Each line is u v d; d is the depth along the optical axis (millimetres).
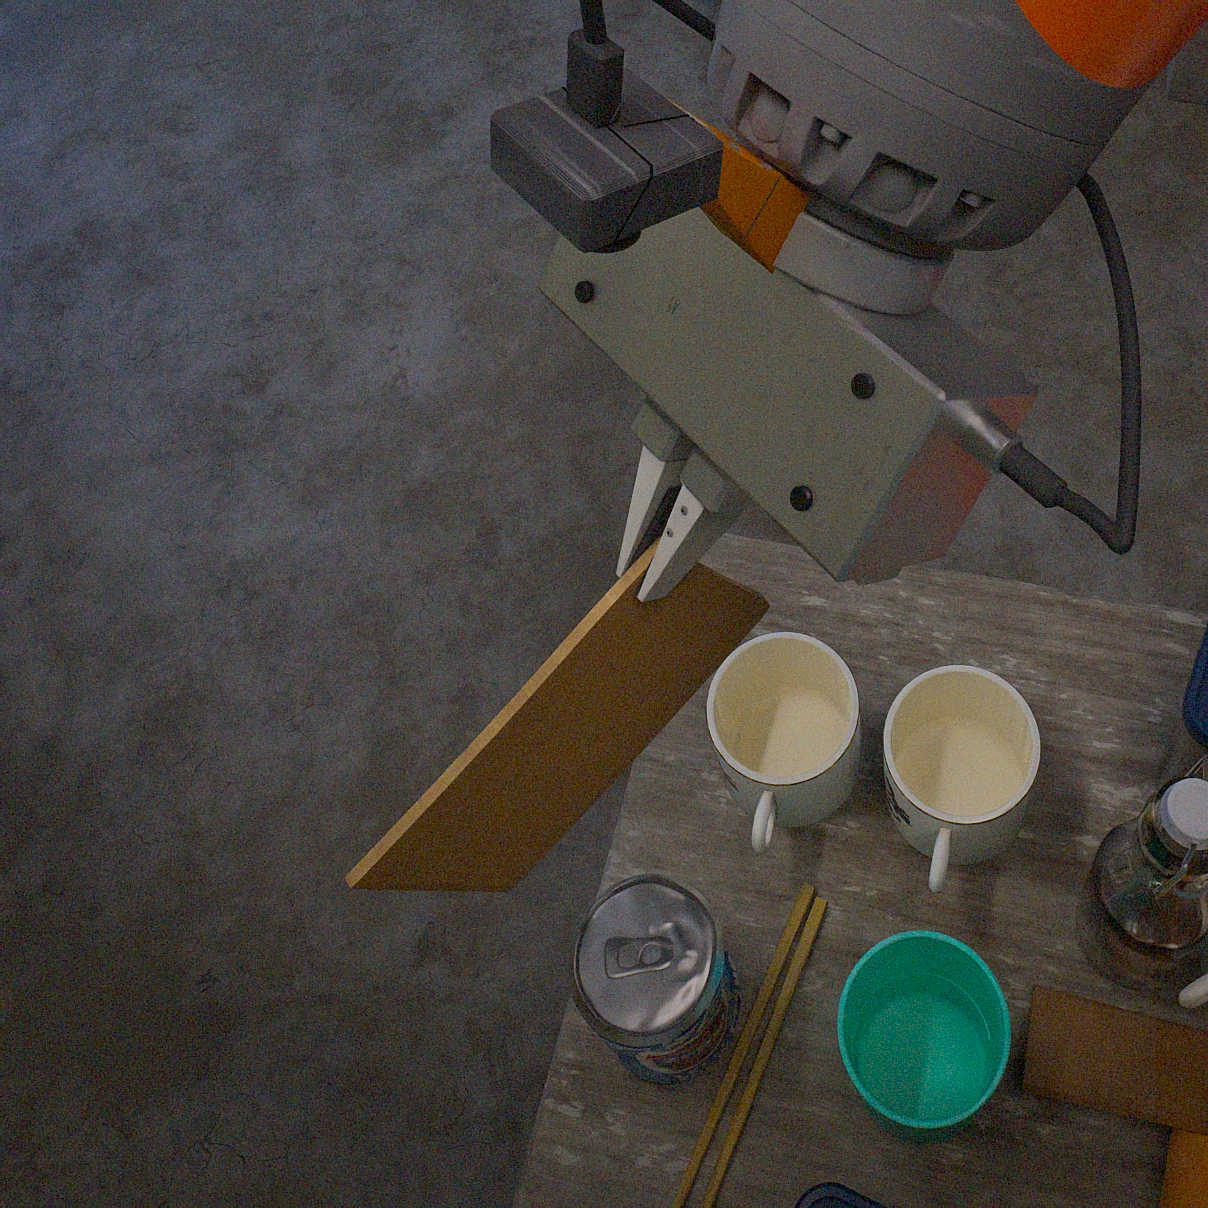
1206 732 688
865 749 803
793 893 756
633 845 776
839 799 772
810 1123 690
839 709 808
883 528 337
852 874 761
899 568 361
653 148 294
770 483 351
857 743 755
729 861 768
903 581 866
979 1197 667
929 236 334
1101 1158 675
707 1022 646
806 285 347
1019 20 306
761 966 735
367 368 1876
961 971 671
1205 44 2013
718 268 367
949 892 753
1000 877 756
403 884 410
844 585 866
